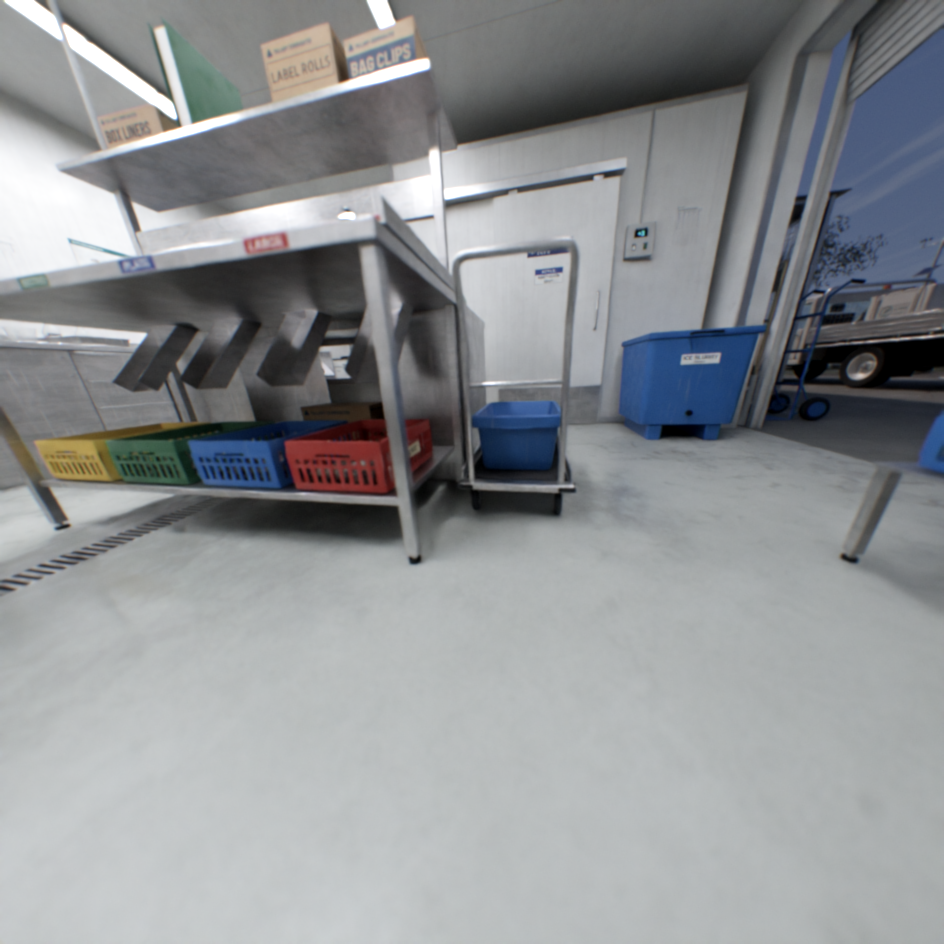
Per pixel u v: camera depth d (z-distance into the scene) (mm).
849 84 1749
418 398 1416
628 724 466
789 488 1283
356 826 374
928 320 4025
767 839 348
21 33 1710
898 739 433
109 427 2165
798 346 6081
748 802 378
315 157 1204
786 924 296
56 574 919
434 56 1938
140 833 376
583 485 1421
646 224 2336
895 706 474
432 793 400
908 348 4344
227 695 538
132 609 759
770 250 2068
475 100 2265
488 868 337
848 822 358
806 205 1950
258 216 1264
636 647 593
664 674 539
